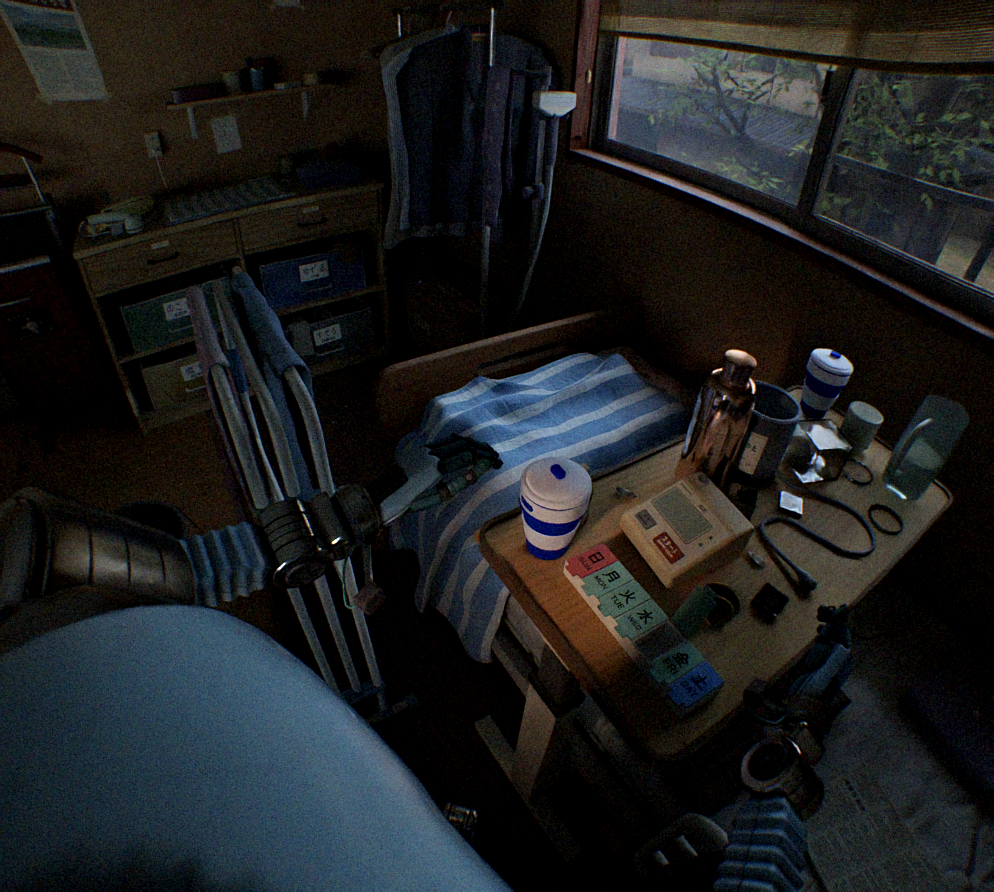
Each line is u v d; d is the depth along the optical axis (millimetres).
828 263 1142
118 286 1687
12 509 192
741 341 1477
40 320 1662
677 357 1718
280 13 1794
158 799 96
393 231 2056
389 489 553
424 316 2248
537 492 657
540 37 1663
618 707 585
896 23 866
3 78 1512
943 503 842
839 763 846
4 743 100
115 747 103
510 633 1228
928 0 825
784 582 717
